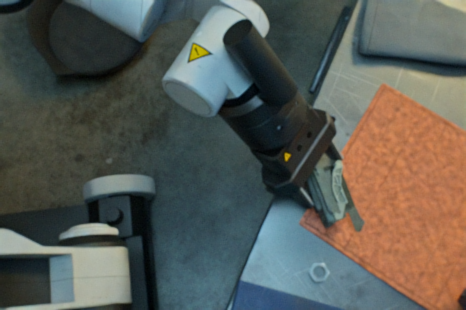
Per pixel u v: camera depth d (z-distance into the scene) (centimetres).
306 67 176.6
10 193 164.5
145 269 140.9
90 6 56.7
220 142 169.7
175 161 167.9
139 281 139.9
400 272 73.4
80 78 174.3
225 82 54.8
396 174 76.8
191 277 159.2
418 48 80.2
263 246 74.3
